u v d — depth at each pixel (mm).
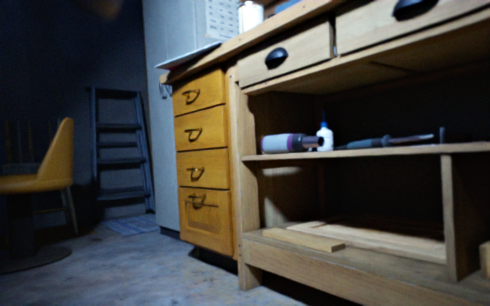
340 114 1604
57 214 2903
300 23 960
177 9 1919
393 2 752
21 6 2789
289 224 1366
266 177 1398
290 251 1058
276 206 1430
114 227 2610
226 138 1307
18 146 2744
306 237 1066
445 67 1093
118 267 1637
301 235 1094
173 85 1603
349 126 1569
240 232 1259
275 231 1168
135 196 3314
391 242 967
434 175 1292
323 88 1320
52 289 1398
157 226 2572
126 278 1475
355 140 1548
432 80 1167
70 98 2978
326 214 1554
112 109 3194
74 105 2996
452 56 966
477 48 907
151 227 2548
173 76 1505
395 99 1394
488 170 834
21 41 2775
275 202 1427
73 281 1477
